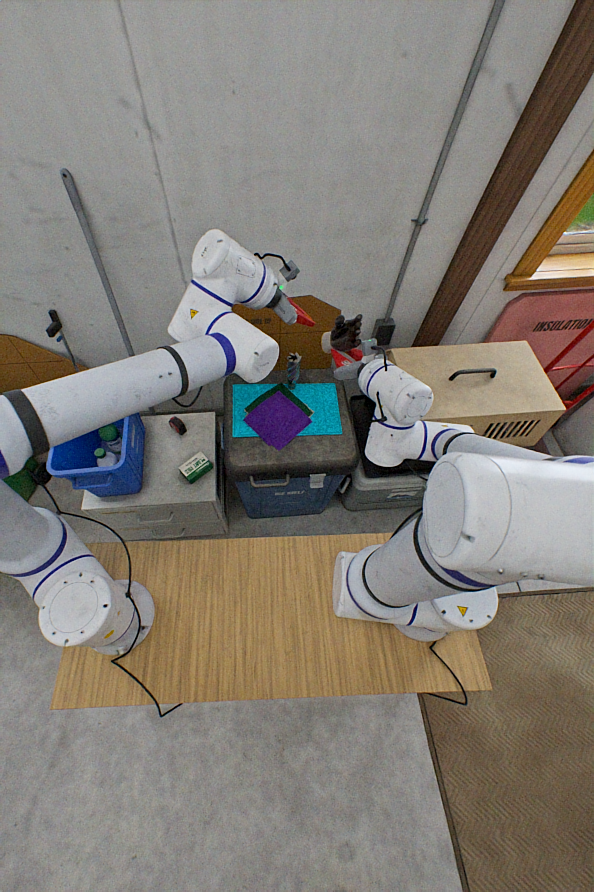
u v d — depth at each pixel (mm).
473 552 323
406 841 1295
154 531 1668
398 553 546
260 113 954
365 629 1048
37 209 1115
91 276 1319
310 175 1087
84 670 997
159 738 1427
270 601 1084
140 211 1139
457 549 332
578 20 833
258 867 1264
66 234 1184
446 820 1321
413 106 968
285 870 1260
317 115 967
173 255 1274
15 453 445
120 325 1385
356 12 821
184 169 1050
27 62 851
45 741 1424
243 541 1170
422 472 1492
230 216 1173
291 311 844
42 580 848
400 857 1277
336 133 1003
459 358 1314
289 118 968
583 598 1670
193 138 989
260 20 820
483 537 316
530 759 1397
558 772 1380
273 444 1294
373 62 891
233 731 1438
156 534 1734
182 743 1420
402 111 975
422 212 1187
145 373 570
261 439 1306
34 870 1263
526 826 1310
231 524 1843
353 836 1300
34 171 1031
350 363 975
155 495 1417
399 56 886
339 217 1202
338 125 989
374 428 899
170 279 1355
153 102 922
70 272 1300
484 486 322
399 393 806
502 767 1384
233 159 1037
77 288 1357
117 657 993
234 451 1282
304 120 974
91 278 1326
